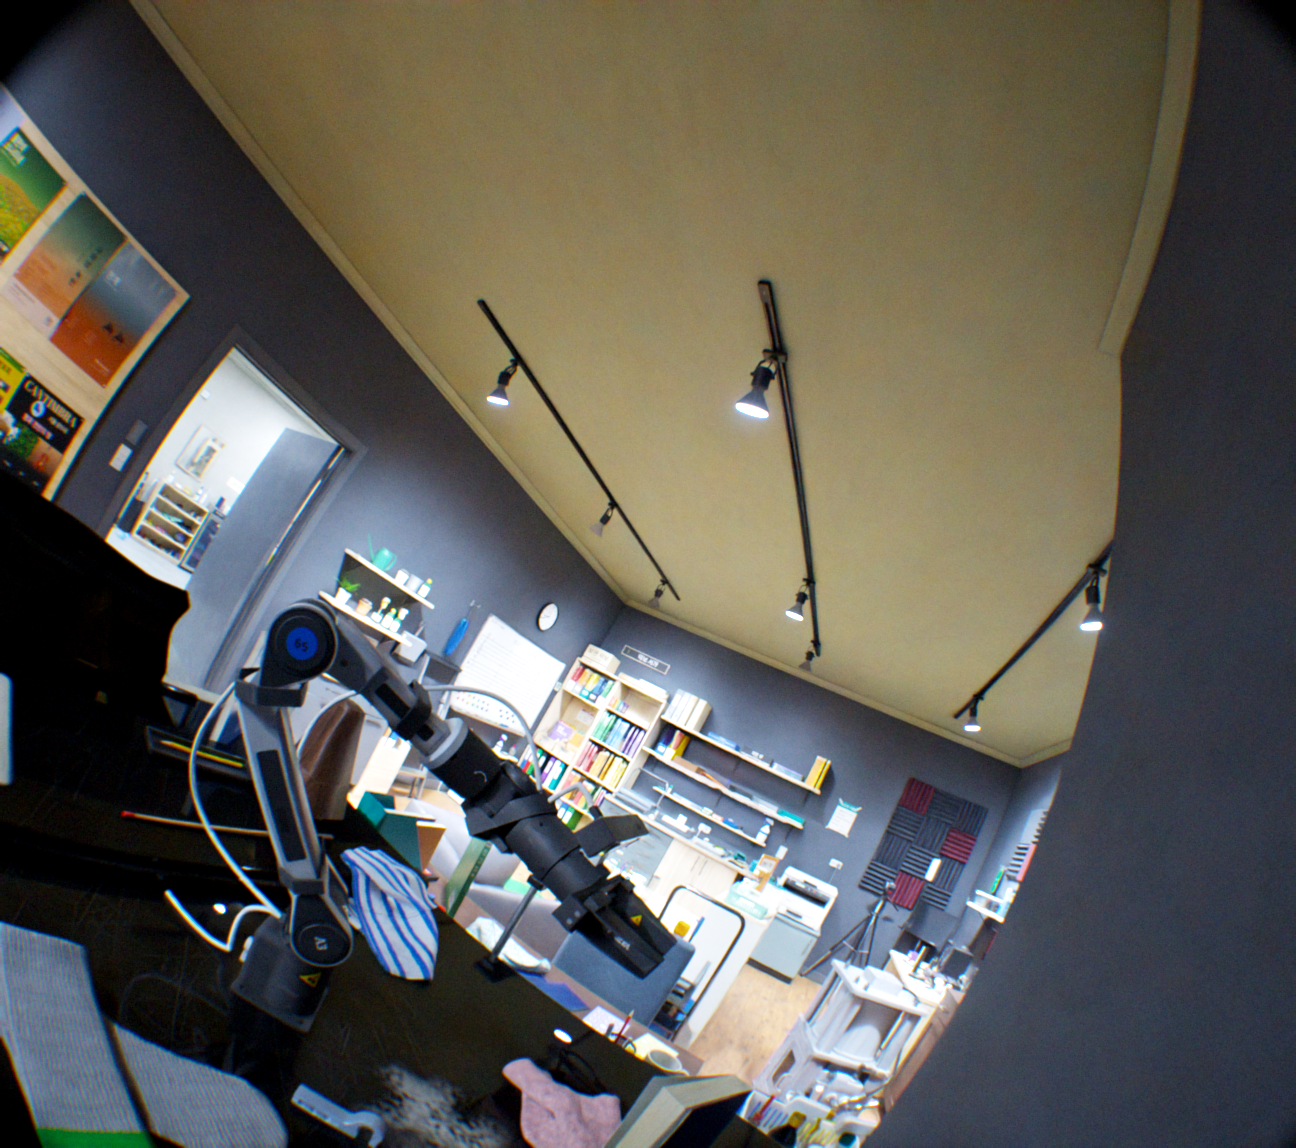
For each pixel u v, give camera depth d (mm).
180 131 1172
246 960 345
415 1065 388
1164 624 515
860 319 1463
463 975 623
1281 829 187
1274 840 190
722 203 1296
